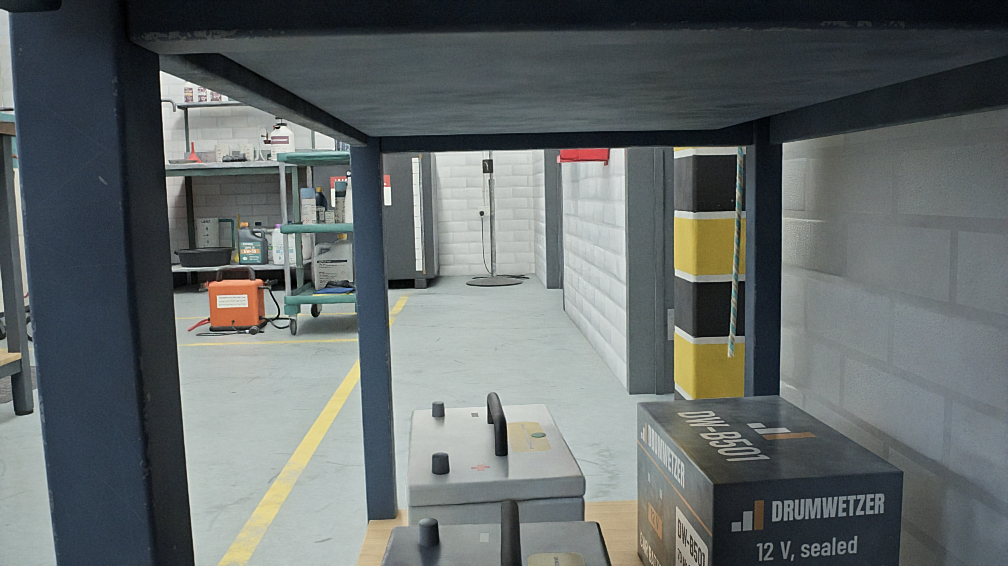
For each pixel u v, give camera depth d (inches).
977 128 28.98
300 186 243.15
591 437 81.99
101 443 11.26
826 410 42.71
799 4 11.23
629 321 97.72
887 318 36.07
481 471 31.44
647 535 36.80
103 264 11.00
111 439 11.26
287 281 144.60
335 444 81.63
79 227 10.93
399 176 211.47
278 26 10.96
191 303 196.54
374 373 43.00
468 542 24.99
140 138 11.40
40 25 10.62
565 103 27.63
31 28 10.62
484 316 164.55
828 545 27.85
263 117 240.50
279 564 54.78
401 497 66.84
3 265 92.60
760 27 11.29
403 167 211.27
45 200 10.87
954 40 12.22
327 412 93.85
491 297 194.18
